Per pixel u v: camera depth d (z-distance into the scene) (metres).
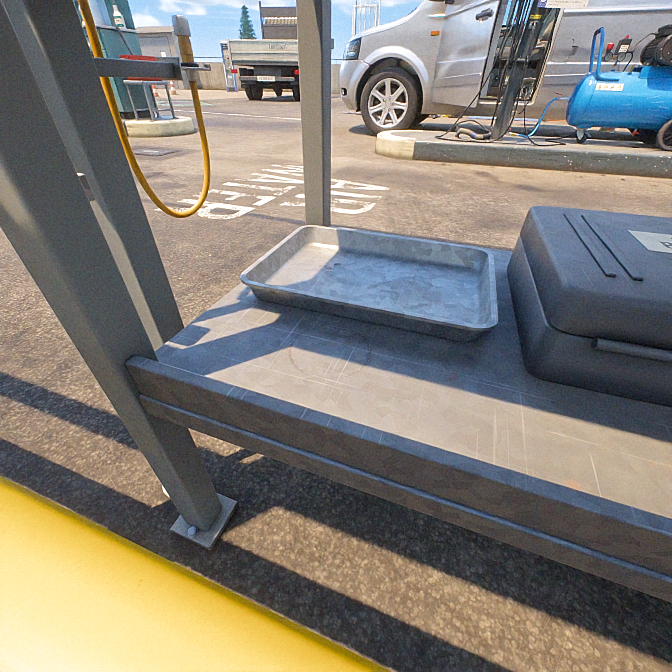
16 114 0.177
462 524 0.233
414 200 1.864
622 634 0.401
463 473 0.204
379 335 0.375
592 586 0.439
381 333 0.378
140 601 0.071
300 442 0.251
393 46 3.446
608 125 2.572
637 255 0.319
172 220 1.543
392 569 0.451
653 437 0.271
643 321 0.258
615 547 0.195
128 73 0.466
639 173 2.443
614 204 1.860
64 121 0.408
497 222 1.589
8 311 0.930
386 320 0.377
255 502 0.520
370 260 0.529
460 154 2.717
